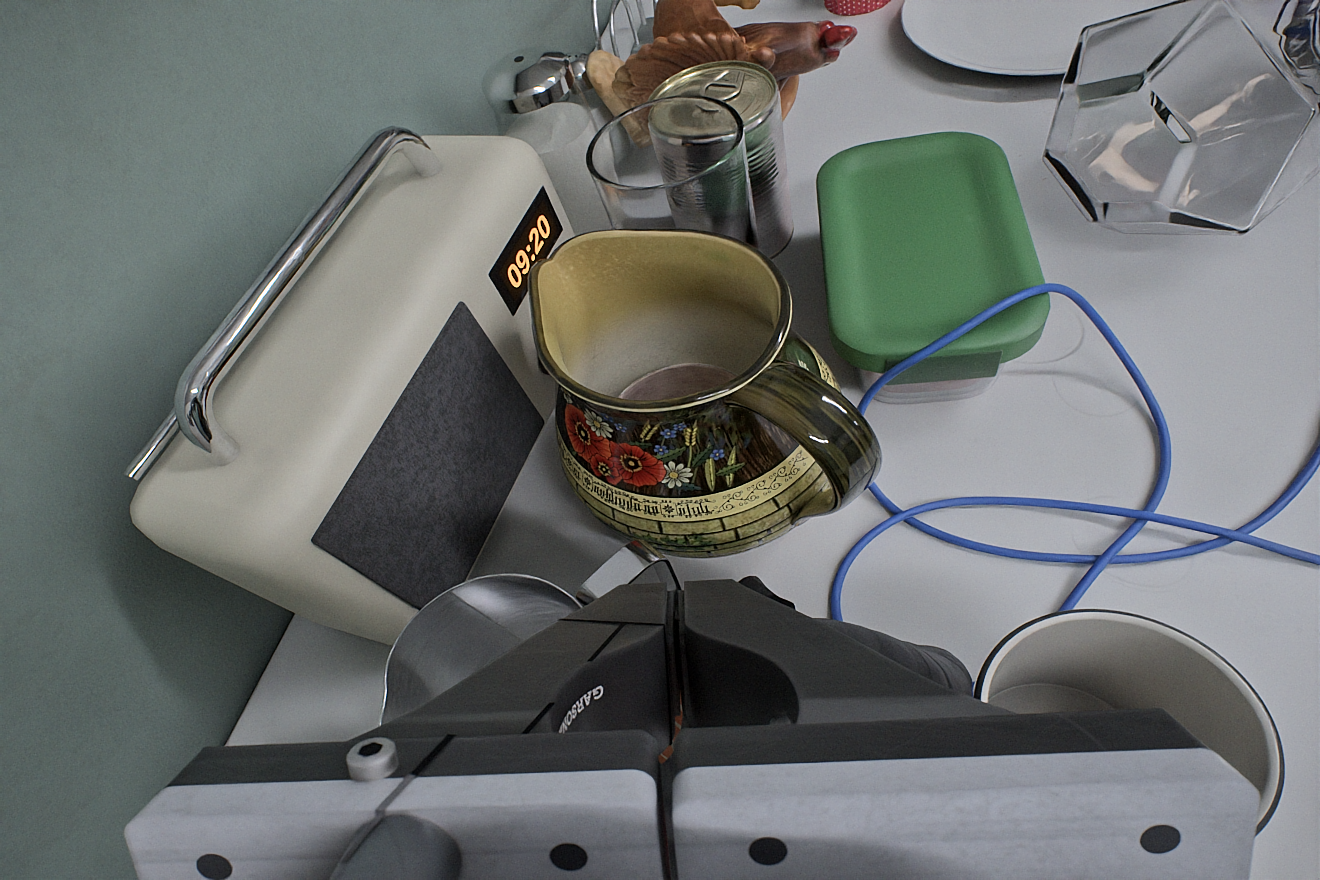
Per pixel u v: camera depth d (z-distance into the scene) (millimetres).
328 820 62
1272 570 332
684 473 313
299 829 62
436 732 89
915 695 89
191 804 64
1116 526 358
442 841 60
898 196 419
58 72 291
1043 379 409
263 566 285
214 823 62
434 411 339
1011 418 400
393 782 65
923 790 59
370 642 413
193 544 289
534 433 423
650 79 512
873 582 369
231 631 399
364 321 323
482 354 364
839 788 60
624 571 294
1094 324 383
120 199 319
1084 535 359
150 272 335
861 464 269
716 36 480
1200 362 394
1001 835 59
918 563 369
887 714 85
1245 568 335
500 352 381
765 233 481
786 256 501
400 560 336
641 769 64
